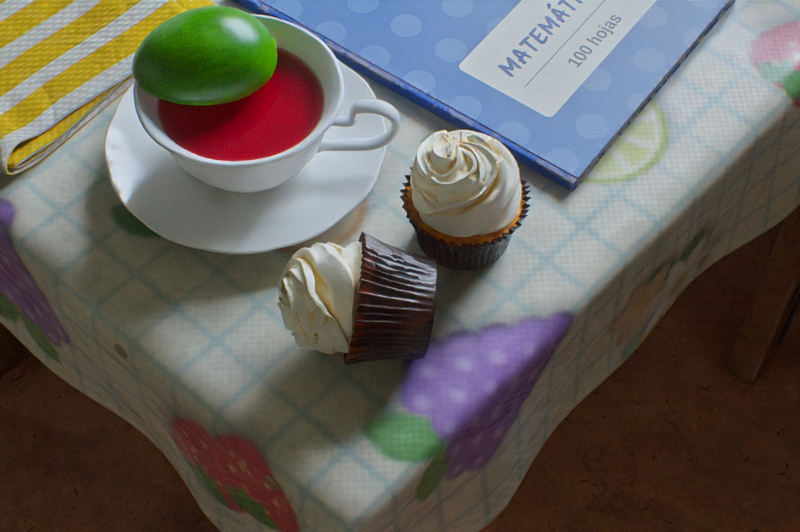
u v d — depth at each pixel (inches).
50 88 31.58
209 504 30.73
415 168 28.16
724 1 33.27
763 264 65.66
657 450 60.23
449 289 29.12
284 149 28.70
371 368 28.05
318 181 30.18
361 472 26.79
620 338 32.67
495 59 32.15
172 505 58.50
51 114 31.14
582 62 32.14
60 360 32.50
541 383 29.78
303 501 26.78
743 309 64.25
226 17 28.79
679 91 32.19
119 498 58.64
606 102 31.49
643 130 31.54
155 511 58.34
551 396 31.03
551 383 30.45
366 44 32.34
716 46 32.98
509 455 30.24
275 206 29.82
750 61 32.73
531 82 31.78
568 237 29.89
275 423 27.34
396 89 31.89
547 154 30.64
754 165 32.84
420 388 27.82
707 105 31.97
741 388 61.96
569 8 33.07
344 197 29.68
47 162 30.79
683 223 31.17
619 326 32.16
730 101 32.05
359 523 26.41
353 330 26.66
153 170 30.21
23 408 60.90
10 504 58.42
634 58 32.23
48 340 32.26
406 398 27.69
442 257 29.07
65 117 31.14
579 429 60.72
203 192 30.03
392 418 27.44
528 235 29.90
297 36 29.84
